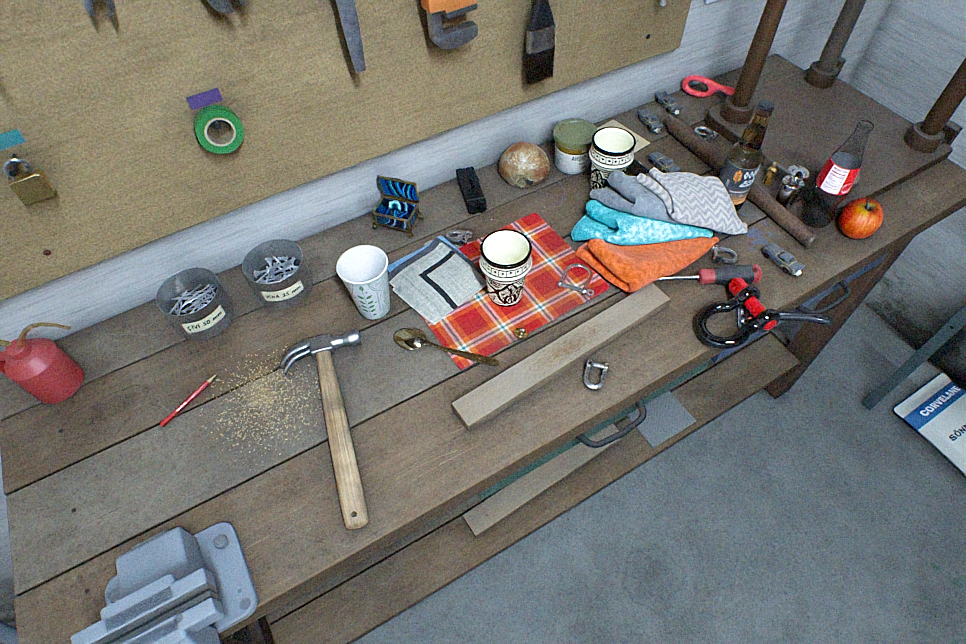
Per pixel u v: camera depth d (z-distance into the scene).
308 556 0.736
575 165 1.139
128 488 0.793
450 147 1.105
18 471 0.809
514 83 1.026
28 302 0.879
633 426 0.950
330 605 1.285
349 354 0.918
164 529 0.759
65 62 0.654
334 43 0.807
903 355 1.896
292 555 0.737
